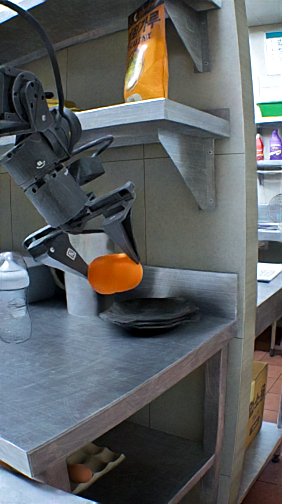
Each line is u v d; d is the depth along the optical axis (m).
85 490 0.750
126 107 0.670
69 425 0.460
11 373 0.607
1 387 0.555
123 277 0.509
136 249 0.522
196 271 0.910
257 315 0.979
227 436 0.937
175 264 0.968
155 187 0.974
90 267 0.525
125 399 0.547
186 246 0.947
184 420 1.002
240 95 0.832
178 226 0.952
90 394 0.546
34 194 0.469
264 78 3.172
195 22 0.837
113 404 0.526
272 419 1.900
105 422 0.512
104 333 0.808
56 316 0.925
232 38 0.820
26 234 1.242
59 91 0.441
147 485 0.771
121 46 0.980
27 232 1.238
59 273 1.143
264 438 1.454
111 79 1.008
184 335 0.787
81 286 0.909
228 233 0.887
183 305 0.870
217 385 0.860
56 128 0.479
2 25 0.901
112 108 0.686
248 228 0.875
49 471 0.438
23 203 1.235
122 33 0.973
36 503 0.376
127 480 0.790
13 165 0.452
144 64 0.713
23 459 0.402
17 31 0.957
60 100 0.456
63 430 0.448
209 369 0.867
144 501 0.716
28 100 0.409
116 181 1.034
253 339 0.952
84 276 0.549
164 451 0.904
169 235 0.968
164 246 0.979
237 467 0.968
